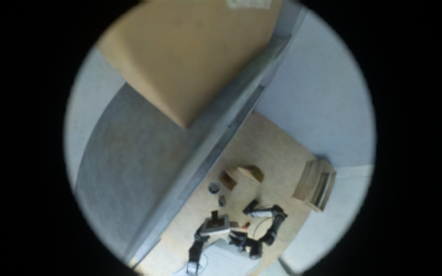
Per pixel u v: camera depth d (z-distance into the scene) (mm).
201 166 561
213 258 632
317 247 362
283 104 775
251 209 744
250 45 155
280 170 938
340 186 591
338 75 260
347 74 207
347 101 302
